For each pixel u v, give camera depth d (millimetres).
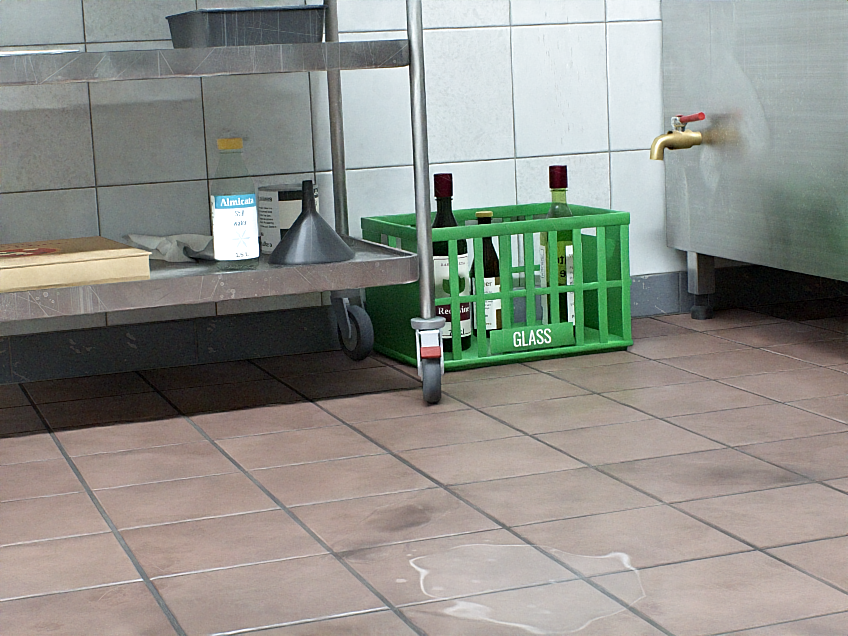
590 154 3211
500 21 3110
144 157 2919
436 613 1596
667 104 3207
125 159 2908
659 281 3298
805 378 2630
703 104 3075
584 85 3186
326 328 3075
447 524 1900
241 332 3021
